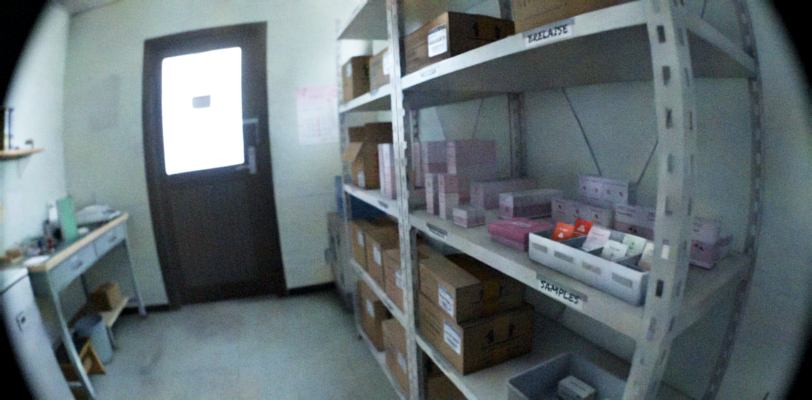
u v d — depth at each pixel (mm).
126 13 1961
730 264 527
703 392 660
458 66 780
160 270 2428
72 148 1981
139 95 2162
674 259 364
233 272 2720
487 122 1520
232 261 2706
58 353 1242
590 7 436
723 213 632
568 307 1188
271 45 2483
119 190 2214
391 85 1163
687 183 348
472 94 1334
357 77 1674
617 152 931
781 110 439
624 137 898
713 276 496
